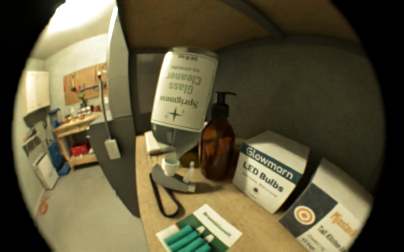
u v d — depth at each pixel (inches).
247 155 7.84
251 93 15.05
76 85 41.67
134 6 3.86
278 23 5.39
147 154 13.68
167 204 7.58
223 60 18.29
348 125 3.88
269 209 6.43
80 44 29.40
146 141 15.82
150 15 5.93
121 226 27.32
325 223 1.97
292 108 10.00
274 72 10.79
